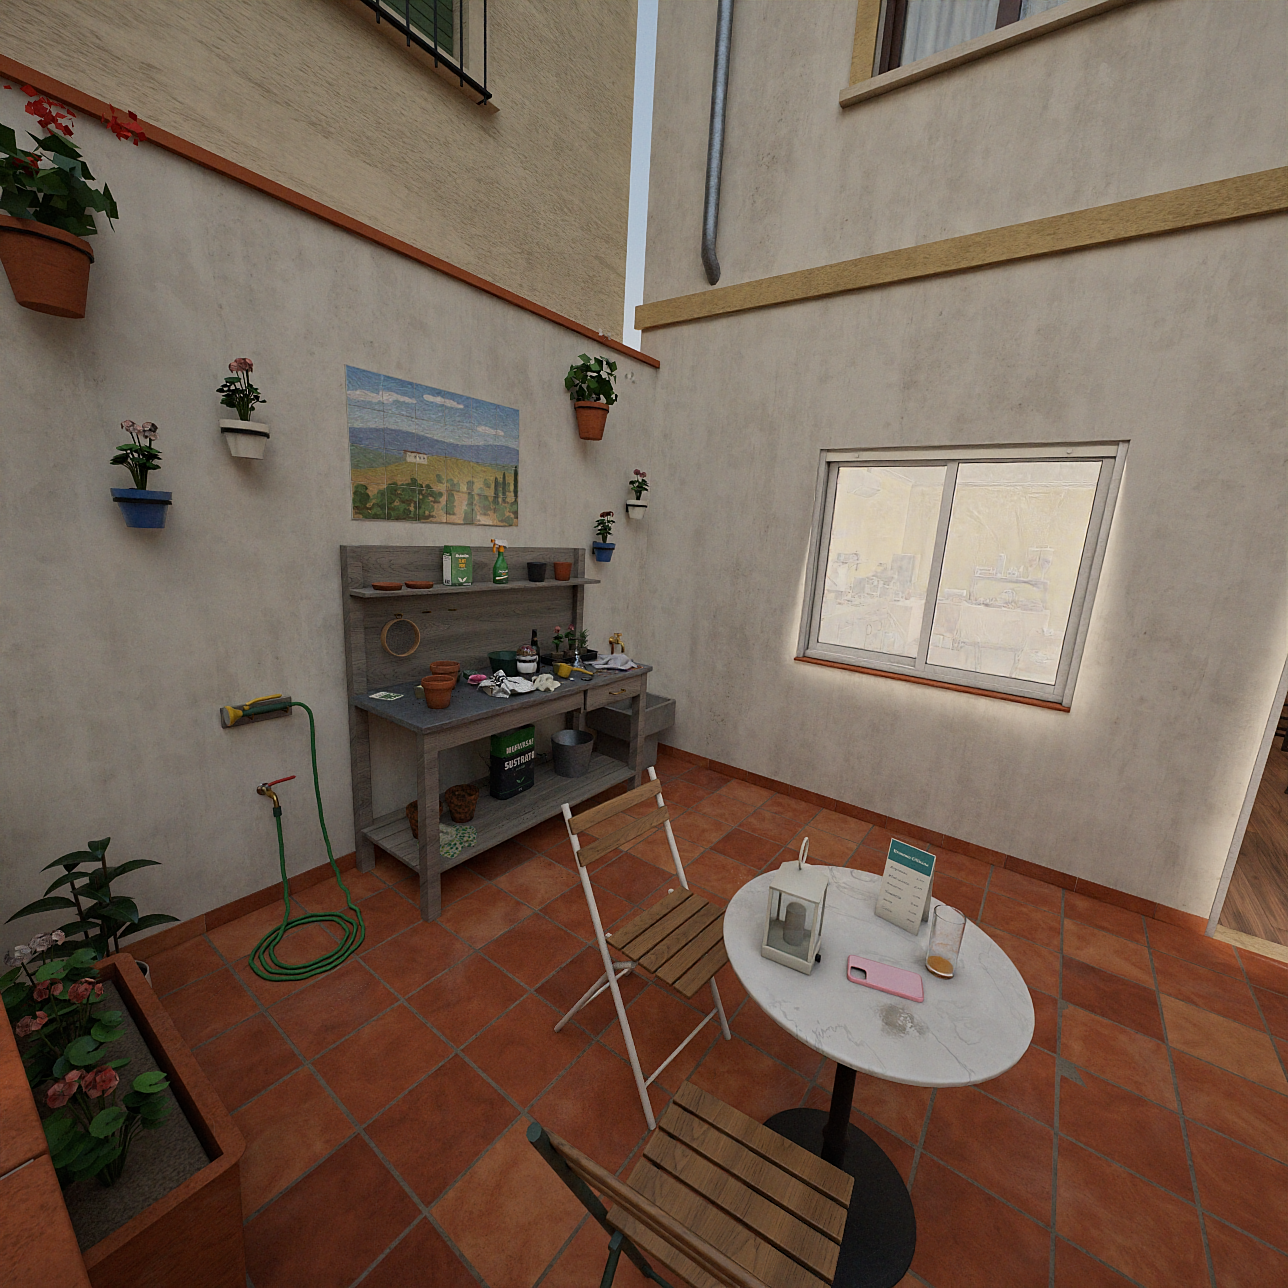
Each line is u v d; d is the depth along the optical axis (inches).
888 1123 65.31
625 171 147.06
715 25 131.00
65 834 73.05
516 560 122.59
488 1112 63.81
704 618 153.77
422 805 88.90
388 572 99.99
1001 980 48.95
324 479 90.66
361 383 92.46
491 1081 67.38
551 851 115.08
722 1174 41.93
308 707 92.20
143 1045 52.09
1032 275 103.50
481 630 118.27
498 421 114.71
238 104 83.58
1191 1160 63.33
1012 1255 53.77
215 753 84.96
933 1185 59.24
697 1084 68.53
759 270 132.55
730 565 147.08
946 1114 66.74
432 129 106.40
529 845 116.72
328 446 90.32
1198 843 100.45
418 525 104.89
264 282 80.04
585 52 130.93
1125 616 102.19
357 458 93.94
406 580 102.97
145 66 75.39
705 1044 73.90
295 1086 65.34
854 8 114.34
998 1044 42.61
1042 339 103.87
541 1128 30.47
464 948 87.79
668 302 145.97
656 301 149.53
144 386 71.89
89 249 61.65
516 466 120.19
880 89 112.32
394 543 101.78
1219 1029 81.27
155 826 80.55
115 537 72.10
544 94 124.20
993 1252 53.91
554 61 124.81
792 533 136.27
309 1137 60.15
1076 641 107.29
